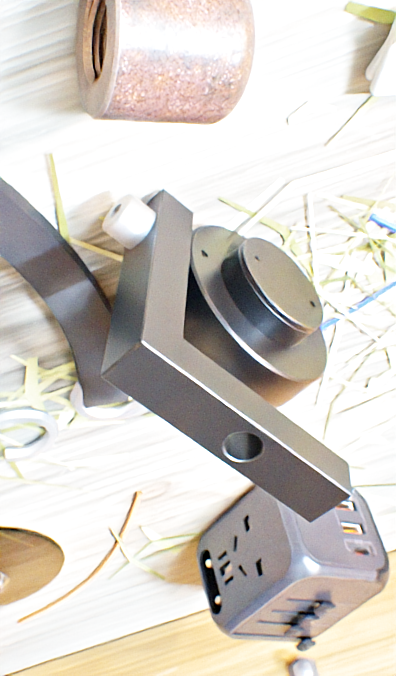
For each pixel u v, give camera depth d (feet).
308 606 1.519
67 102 0.914
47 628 1.794
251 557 1.507
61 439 1.338
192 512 1.579
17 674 1.900
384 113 1.010
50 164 0.957
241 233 1.088
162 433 1.381
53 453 1.360
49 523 1.506
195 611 1.883
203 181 1.027
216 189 1.040
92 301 1.099
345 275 1.198
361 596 1.534
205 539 1.608
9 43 0.855
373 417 1.472
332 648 1.783
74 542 1.569
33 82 0.890
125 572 1.691
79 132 0.944
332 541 1.486
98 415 1.281
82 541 1.573
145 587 1.754
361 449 1.540
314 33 0.916
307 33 0.914
